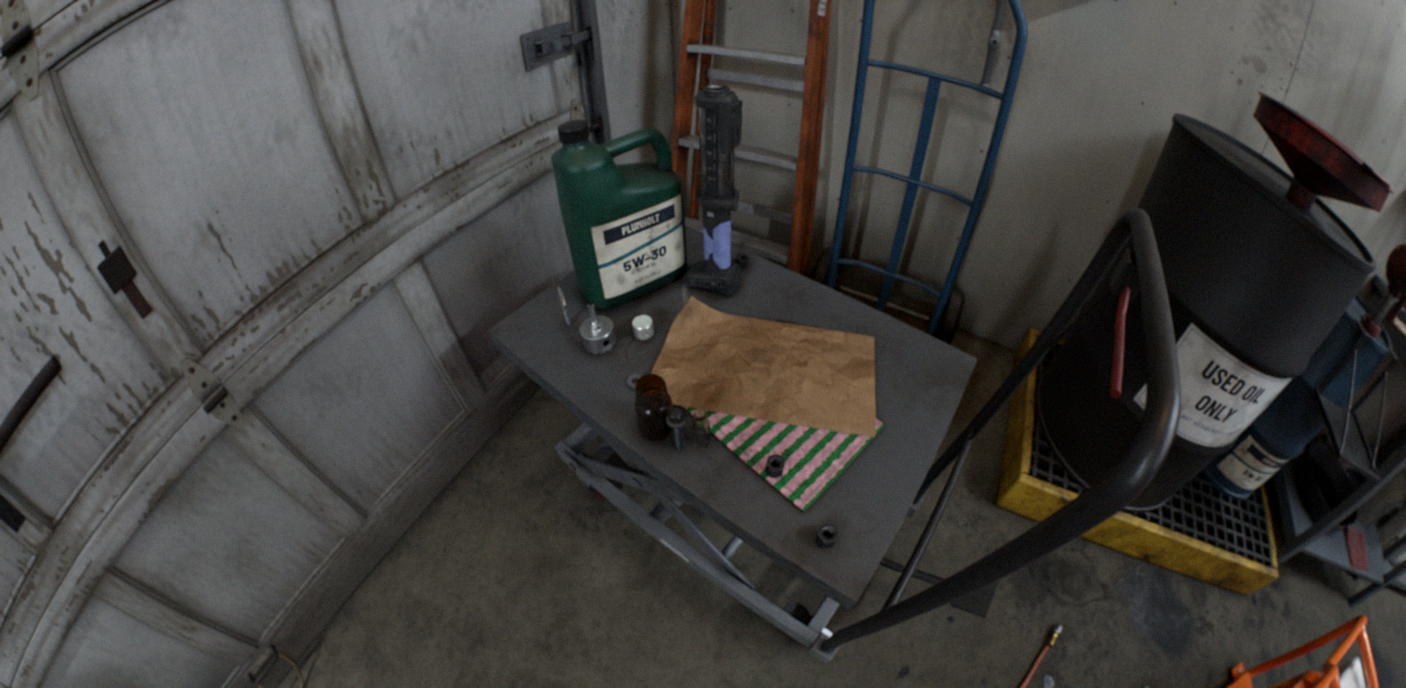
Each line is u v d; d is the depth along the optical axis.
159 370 0.432
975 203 1.011
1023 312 1.412
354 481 0.889
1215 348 0.586
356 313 0.804
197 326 0.491
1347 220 0.521
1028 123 1.052
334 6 0.517
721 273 0.791
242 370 0.583
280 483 0.695
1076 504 0.239
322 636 0.811
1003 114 0.845
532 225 1.195
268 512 0.678
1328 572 0.635
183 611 0.462
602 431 0.641
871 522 0.521
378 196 0.757
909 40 1.087
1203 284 0.585
